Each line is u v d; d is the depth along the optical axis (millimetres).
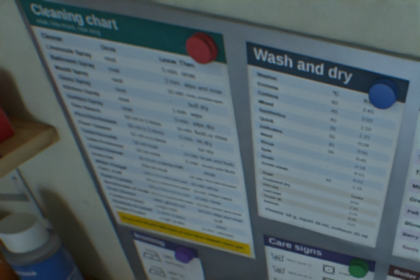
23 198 605
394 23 331
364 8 329
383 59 345
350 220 477
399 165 411
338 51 350
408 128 382
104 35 393
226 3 353
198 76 398
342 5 332
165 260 626
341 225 486
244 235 541
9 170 462
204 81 400
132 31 383
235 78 391
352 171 429
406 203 440
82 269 724
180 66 396
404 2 319
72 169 550
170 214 549
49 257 566
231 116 420
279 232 521
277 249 544
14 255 545
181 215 545
